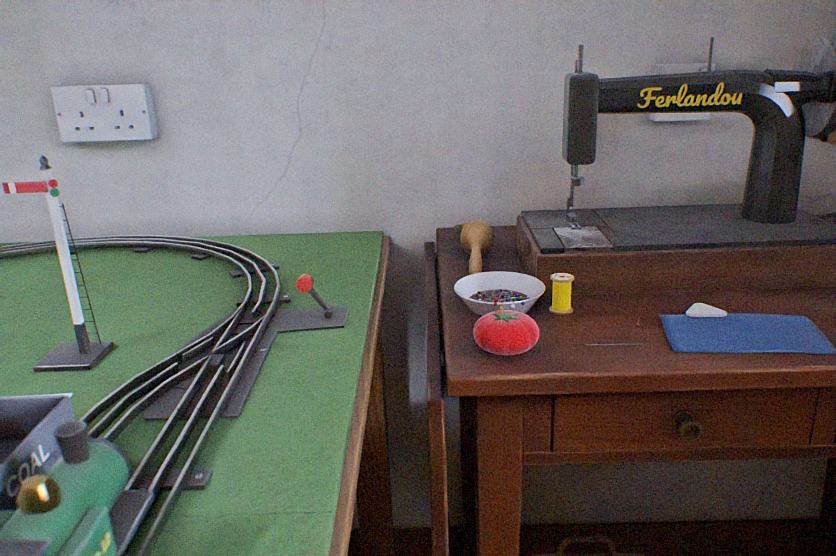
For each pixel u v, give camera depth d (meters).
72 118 1.146
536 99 1.166
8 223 1.239
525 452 0.772
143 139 1.189
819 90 0.902
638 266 0.883
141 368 0.744
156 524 0.487
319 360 0.747
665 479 1.414
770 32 1.131
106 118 1.146
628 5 1.117
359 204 1.226
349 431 0.632
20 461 0.452
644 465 1.403
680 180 1.211
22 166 1.205
